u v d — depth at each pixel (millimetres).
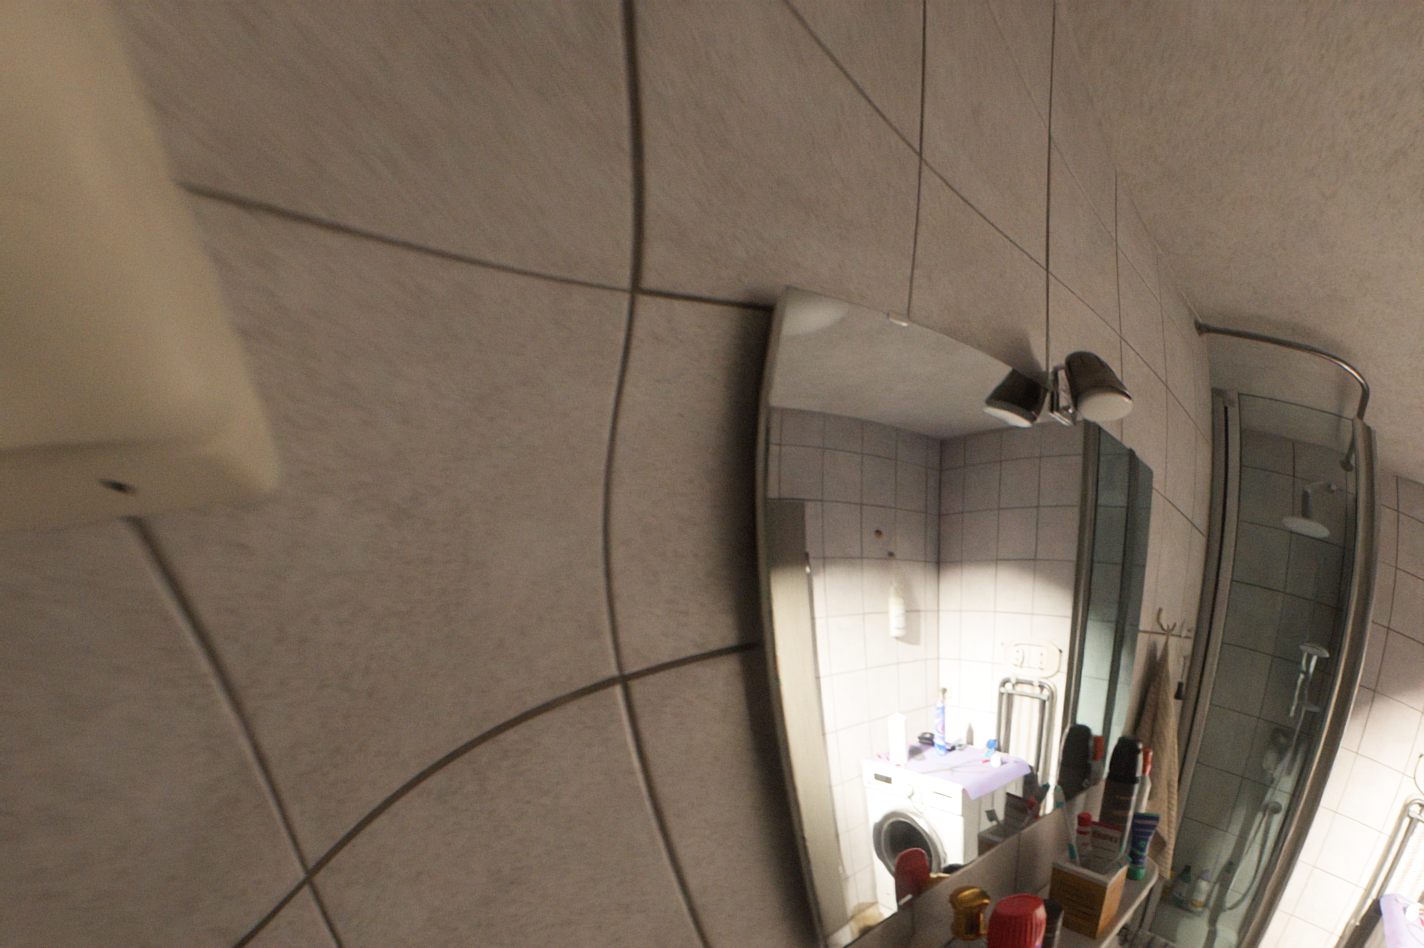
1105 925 643
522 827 159
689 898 262
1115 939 1355
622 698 177
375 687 53
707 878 267
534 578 103
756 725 250
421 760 95
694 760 227
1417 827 1266
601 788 188
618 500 111
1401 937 1170
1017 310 142
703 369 78
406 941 113
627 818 208
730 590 192
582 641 144
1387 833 1377
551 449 57
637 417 79
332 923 64
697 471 131
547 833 172
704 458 128
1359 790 1379
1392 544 776
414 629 58
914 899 465
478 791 131
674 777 221
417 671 72
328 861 56
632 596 152
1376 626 1018
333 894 62
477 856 141
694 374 77
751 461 149
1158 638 719
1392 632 989
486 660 105
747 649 221
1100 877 575
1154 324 224
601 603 141
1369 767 1311
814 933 368
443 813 117
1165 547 591
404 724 78
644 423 85
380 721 64
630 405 69
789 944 349
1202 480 599
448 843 124
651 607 163
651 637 172
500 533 70
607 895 214
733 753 246
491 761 131
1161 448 437
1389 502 662
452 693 97
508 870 159
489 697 116
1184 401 407
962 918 468
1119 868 583
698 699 212
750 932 313
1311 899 1717
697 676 204
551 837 174
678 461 119
